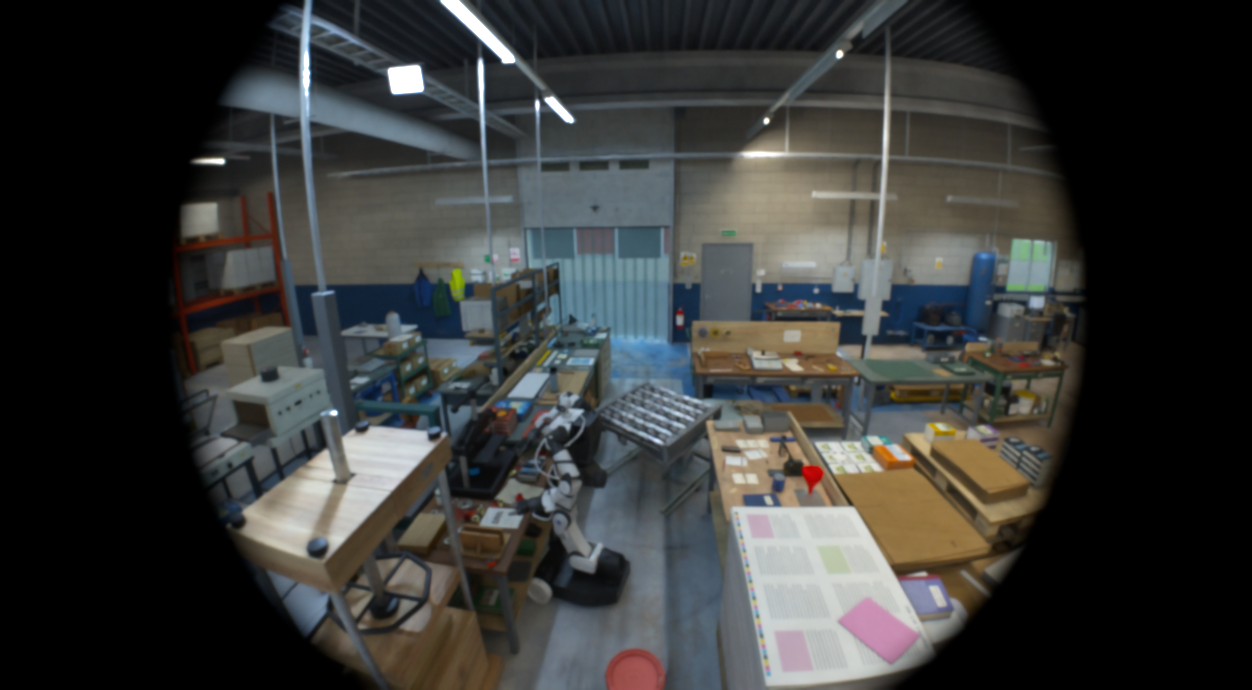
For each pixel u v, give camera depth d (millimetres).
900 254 7825
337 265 8954
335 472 1424
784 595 1606
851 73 5488
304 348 4321
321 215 8718
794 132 7516
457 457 2711
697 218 8038
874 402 5581
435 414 2827
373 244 8759
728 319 8438
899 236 7750
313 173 8513
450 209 8431
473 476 2790
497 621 2285
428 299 8854
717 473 2738
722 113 7561
